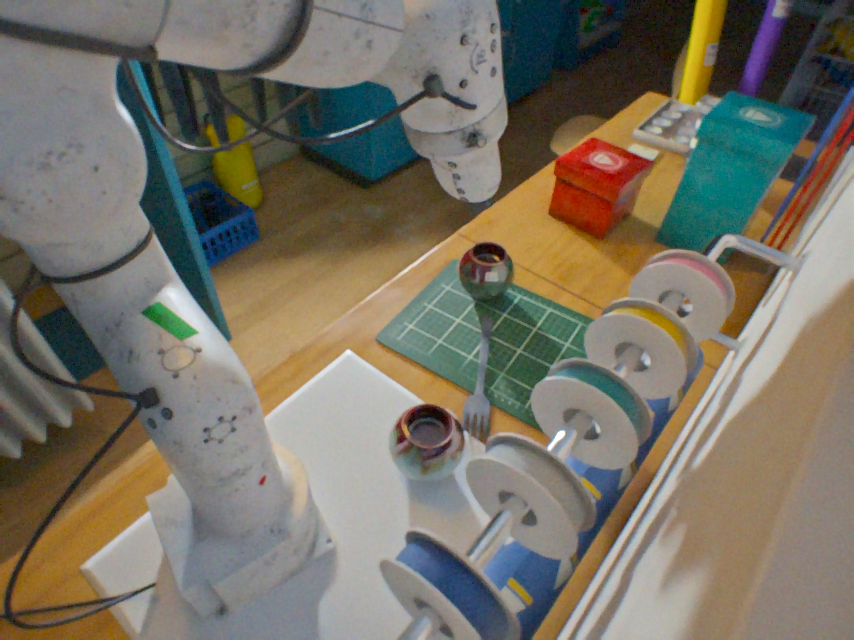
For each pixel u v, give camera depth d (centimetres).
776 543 9.0
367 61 28.3
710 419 35.7
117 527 56.7
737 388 30.7
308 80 28.5
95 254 37.9
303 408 67.5
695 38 134.1
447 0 31.4
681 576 13.8
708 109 98.8
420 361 73.0
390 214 250.0
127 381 37.2
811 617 8.2
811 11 471.4
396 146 255.4
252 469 43.0
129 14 20.7
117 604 51.5
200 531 48.9
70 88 21.0
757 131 74.3
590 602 39.0
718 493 16.0
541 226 95.4
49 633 49.7
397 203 256.4
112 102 22.9
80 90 21.3
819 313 18.5
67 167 21.6
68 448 162.4
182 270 164.9
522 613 34.5
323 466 62.0
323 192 261.5
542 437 65.4
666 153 114.5
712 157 79.3
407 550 25.2
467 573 23.5
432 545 24.7
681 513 21.1
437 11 31.3
